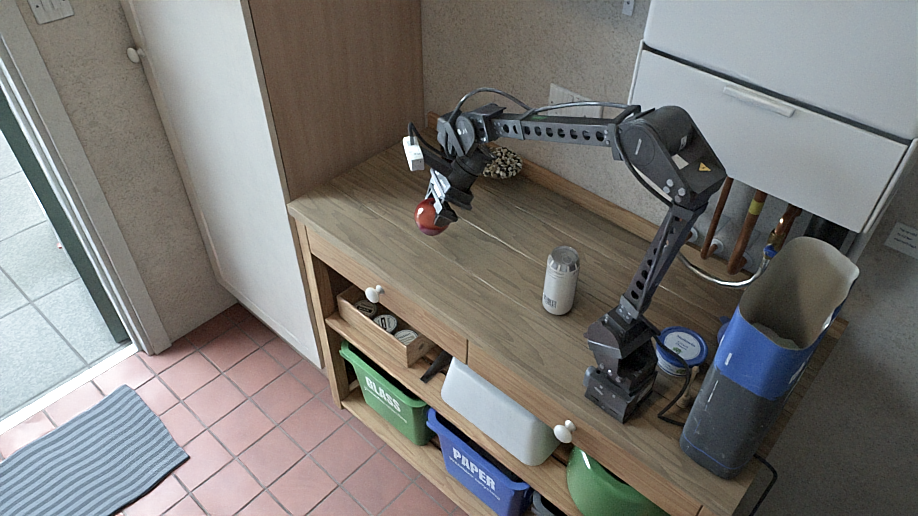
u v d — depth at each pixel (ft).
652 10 3.181
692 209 2.958
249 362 7.669
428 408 6.118
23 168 6.103
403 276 4.804
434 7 5.535
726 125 3.221
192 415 7.129
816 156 3.005
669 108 2.966
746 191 4.458
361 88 5.543
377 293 5.024
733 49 3.010
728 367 3.223
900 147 2.754
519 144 5.684
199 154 6.259
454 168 4.187
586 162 5.278
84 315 8.111
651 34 3.243
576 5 4.608
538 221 5.314
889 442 4.717
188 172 6.690
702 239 4.902
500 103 5.587
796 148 3.048
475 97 5.754
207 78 5.308
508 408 5.054
